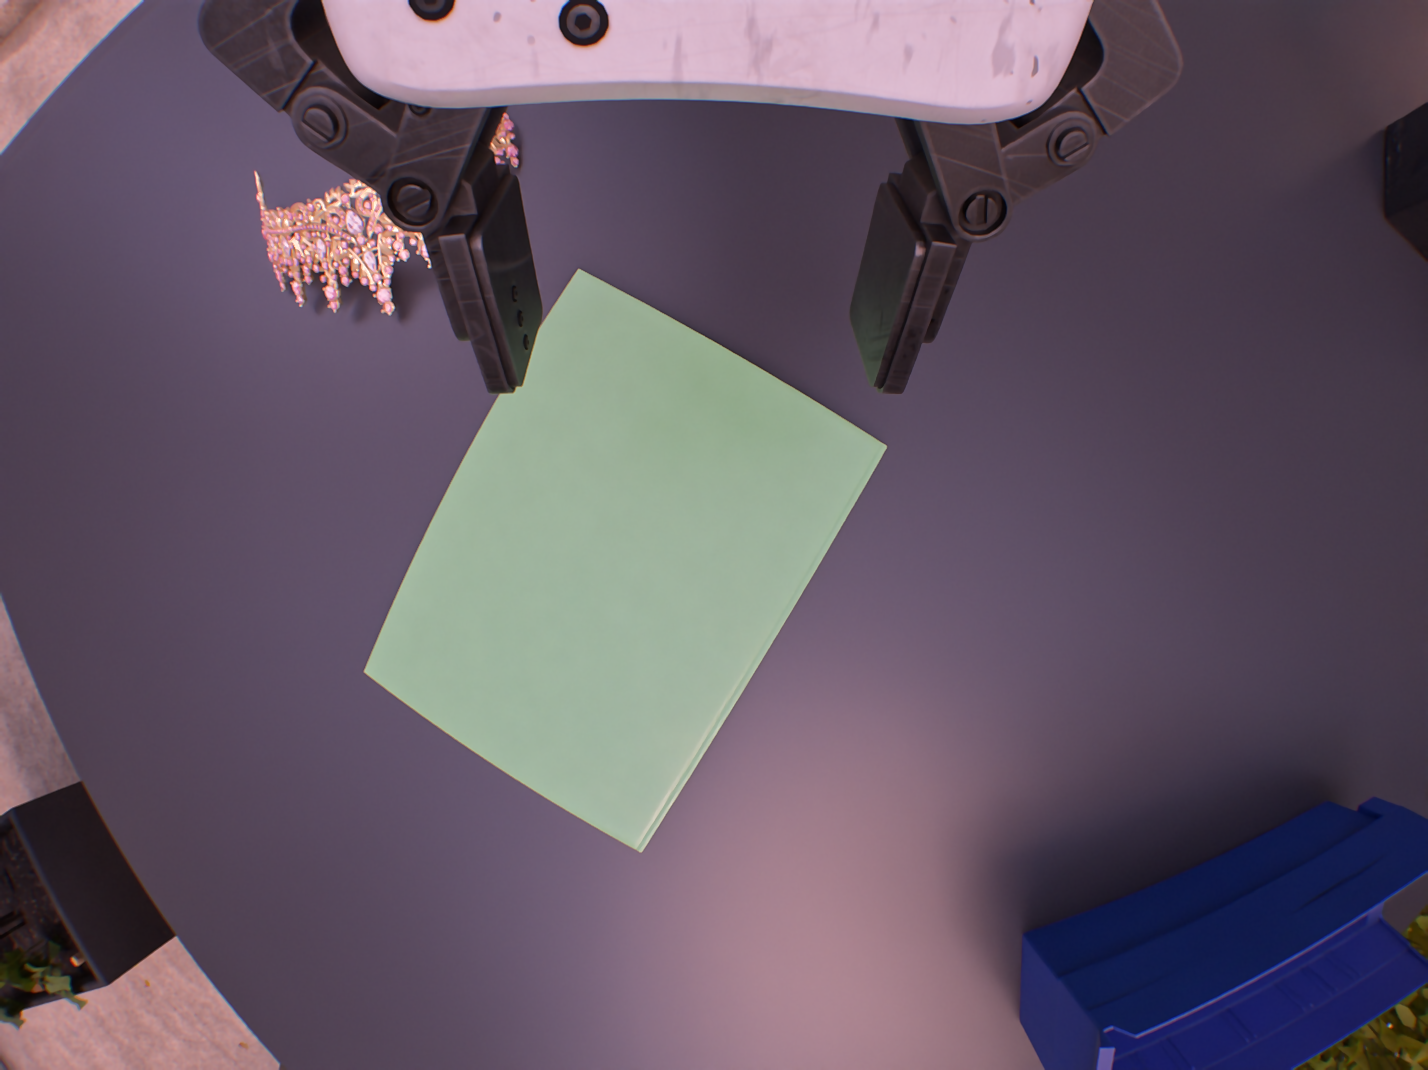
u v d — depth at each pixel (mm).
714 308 261
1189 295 266
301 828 265
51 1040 1039
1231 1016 226
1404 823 217
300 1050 270
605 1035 273
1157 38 63
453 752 265
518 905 269
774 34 53
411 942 268
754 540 255
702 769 268
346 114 66
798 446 254
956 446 266
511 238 101
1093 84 72
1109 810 275
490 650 254
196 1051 1050
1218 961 194
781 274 261
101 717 259
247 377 256
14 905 674
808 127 259
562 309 250
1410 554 276
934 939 275
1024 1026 270
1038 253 264
